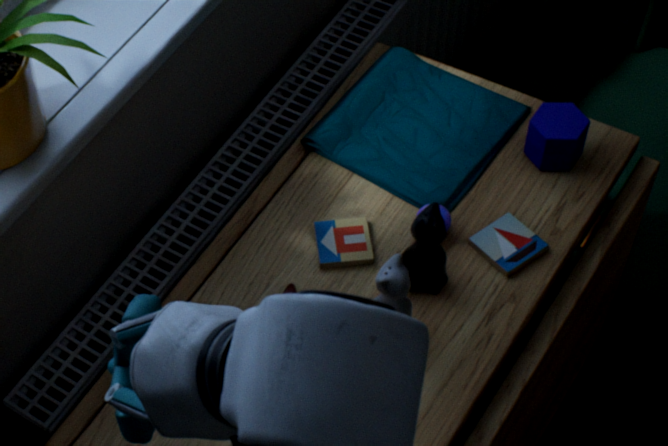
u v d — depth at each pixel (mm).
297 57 1542
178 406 617
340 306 504
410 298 1175
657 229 1518
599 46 1734
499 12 2230
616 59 1713
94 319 1272
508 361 1608
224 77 1391
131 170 1300
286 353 509
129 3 1212
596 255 1207
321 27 1565
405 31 1558
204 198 1346
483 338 1134
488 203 1235
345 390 495
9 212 1061
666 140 1606
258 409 513
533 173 1251
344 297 520
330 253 1212
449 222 1198
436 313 1159
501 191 1242
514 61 1739
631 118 1639
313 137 1304
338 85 1438
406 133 1306
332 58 1469
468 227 1219
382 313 505
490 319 1146
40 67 1171
